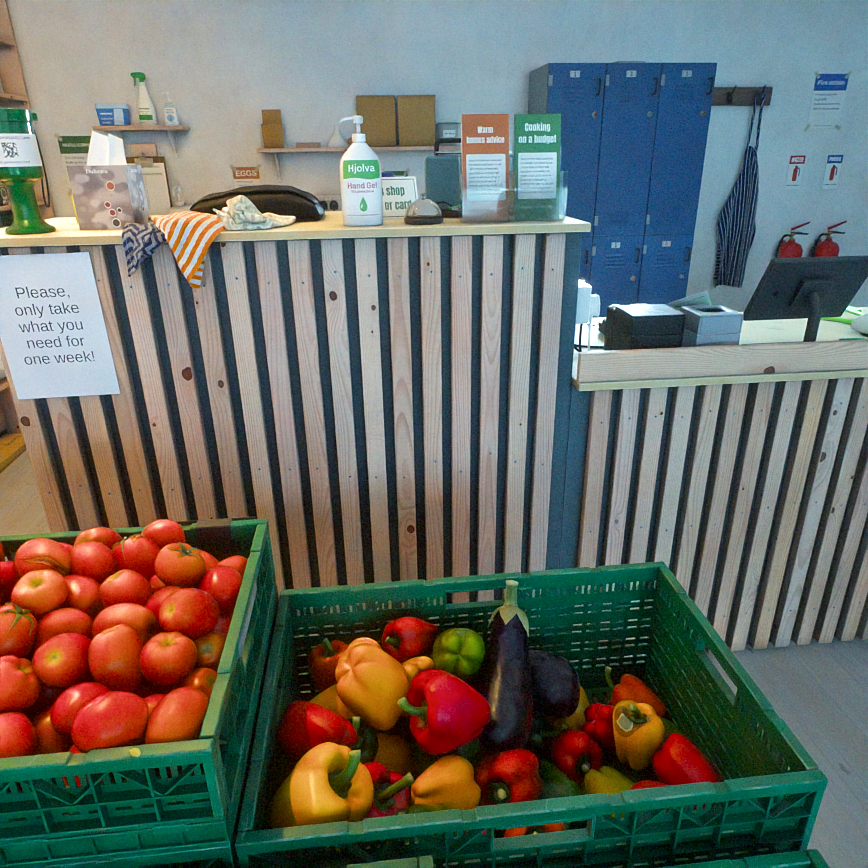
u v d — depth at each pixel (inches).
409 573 65.95
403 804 30.26
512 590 37.30
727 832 27.88
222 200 56.95
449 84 146.26
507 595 37.47
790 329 76.40
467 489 62.94
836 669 72.59
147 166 144.64
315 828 24.95
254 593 31.49
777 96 154.60
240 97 142.89
